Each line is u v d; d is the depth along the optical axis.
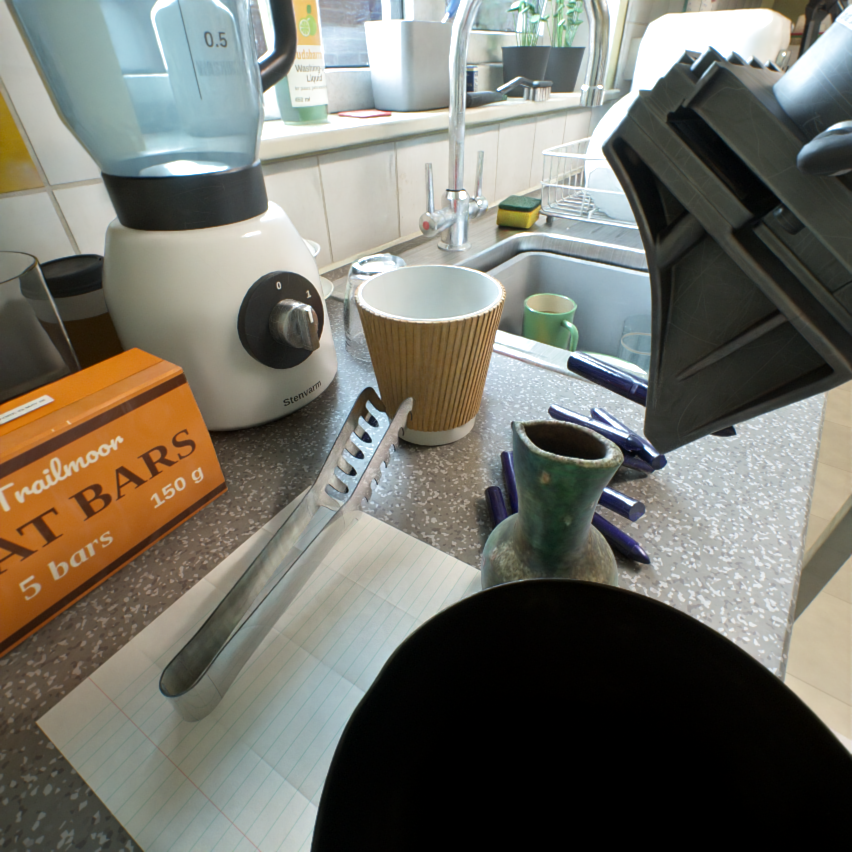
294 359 0.367
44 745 0.208
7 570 0.227
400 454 0.360
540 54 0.954
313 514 0.293
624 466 0.327
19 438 0.219
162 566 0.282
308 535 0.299
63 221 0.420
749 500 0.318
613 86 1.246
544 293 0.778
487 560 0.170
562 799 0.155
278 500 0.323
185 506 0.303
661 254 0.154
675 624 0.102
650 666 0.112
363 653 0.239
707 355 0.166
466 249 0.732
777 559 0.281
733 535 0.295
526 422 0.145
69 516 0.243
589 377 0.238
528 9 0.955
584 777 0.144
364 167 0.668
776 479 0.334
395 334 0.298
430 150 0.764
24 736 0.211
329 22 3.175
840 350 0.129
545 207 0.882
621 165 0.146
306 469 0.348
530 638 0.118
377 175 0.693
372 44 0.713
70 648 0.243
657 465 0.304
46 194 0.403
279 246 0.341
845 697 1.069
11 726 0.214
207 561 0.284
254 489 0.332
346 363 0.469
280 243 0.342
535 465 0.137
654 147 0.138
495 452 0.360
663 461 0.303
